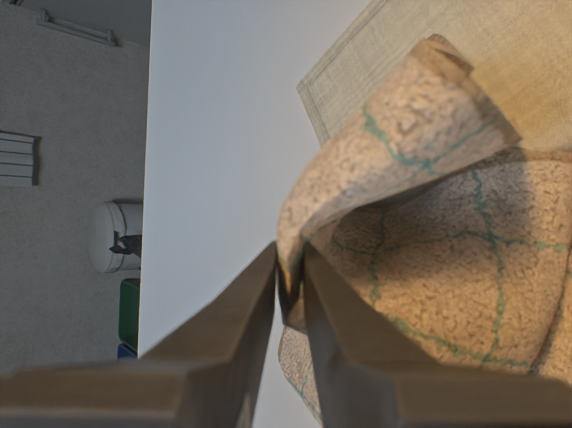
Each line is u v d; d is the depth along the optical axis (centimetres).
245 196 31.9
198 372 5.5
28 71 156.8
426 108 9.0
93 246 158.3
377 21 23.0
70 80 167.0
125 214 158.8
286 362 26.4
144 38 175.1
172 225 40.4
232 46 33.4
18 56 154.3
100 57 174.3
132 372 5.1
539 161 15.2
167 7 41.8
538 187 15.0
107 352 184.9
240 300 9.0
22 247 159.5
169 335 7.8
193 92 37.8
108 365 5.7
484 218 15.2
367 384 6.0
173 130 40.5
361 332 7.9
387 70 22.4
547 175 15.0
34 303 163.6
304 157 27.2
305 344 25.5
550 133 15.9
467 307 13.2
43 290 165.5
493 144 10.7
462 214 15.7
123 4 144.3
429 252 14.8
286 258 10.7
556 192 14.8
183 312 38.7
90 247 160.9
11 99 153.8
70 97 167.4
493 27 18.3
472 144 10.1
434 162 10.2
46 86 161.3
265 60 30.3
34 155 160.1
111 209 156.6
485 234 14.8
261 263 10.9
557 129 15.7
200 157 36.8
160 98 42.7
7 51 151.9
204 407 5.9
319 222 10.9
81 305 175.9
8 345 158.5
